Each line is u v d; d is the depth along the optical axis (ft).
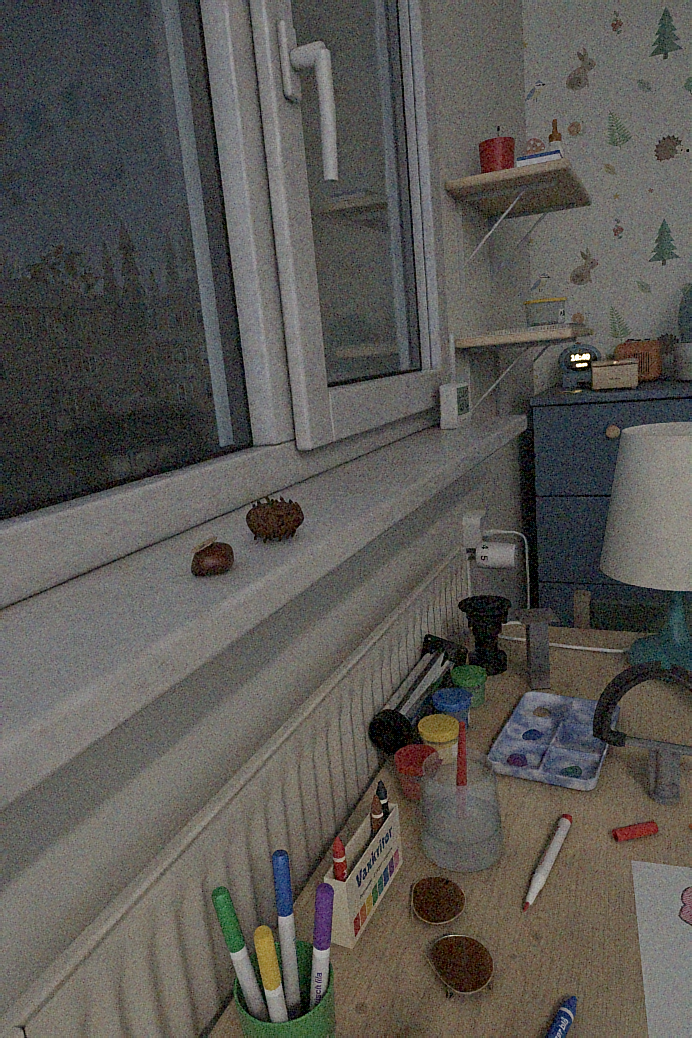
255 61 2.394
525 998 1.714
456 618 4.003
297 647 2.703
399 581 3.733
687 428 3.275
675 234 6.617
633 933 1.870
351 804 2.710
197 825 1.846
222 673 2.247
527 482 7.141
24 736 0.974
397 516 2.309
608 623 4.233
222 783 2.252
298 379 2.587
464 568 4.144
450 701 2.887
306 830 2.381
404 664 3.221
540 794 2.474
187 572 1.652
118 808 1.823
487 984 1.735
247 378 2.528
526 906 1.964
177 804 2.044
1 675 1.160
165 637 1.264
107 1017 1.510
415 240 4.032
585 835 2.251
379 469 2.853
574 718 2.918
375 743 2.819
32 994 1.380
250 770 2.075
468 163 4.941
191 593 1.494
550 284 7.149
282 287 2.526
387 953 1.880
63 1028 1.395
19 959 1.546
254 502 2.414
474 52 5.066
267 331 2.481
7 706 1.045
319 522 2.030
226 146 2.350
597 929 1.893
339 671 2.669
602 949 1.830
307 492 2.505
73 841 1.685
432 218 3.972
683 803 2.358
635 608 4.144
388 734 2.779
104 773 1.776
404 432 3.784
